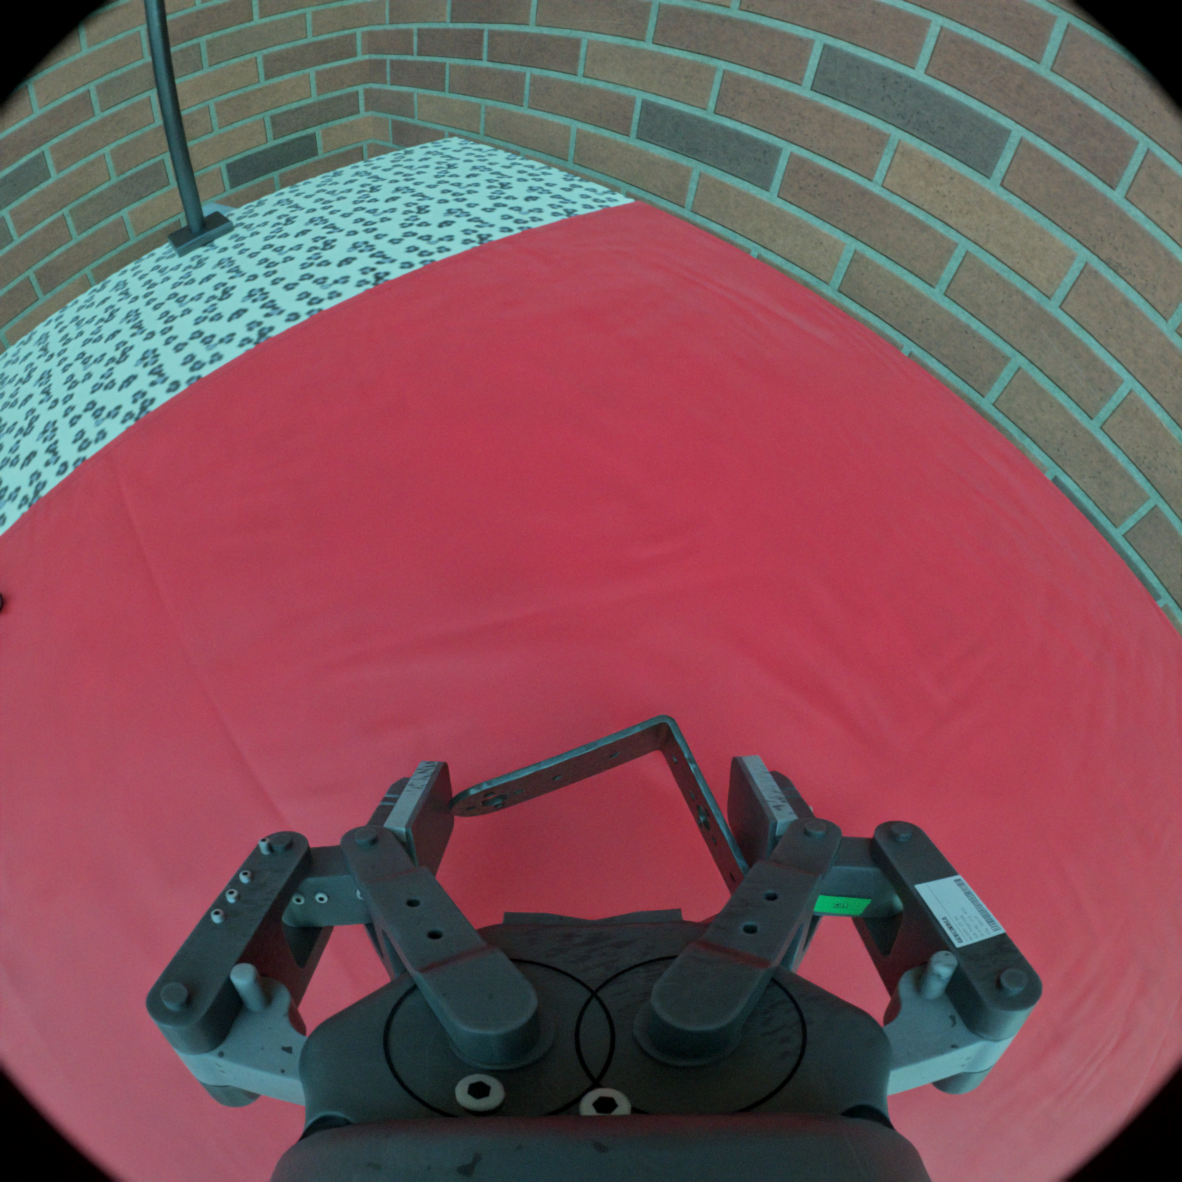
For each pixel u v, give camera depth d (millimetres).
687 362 317
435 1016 62
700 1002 57
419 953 68
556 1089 50
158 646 196
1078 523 306
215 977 59
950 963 61
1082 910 172
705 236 419
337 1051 52
